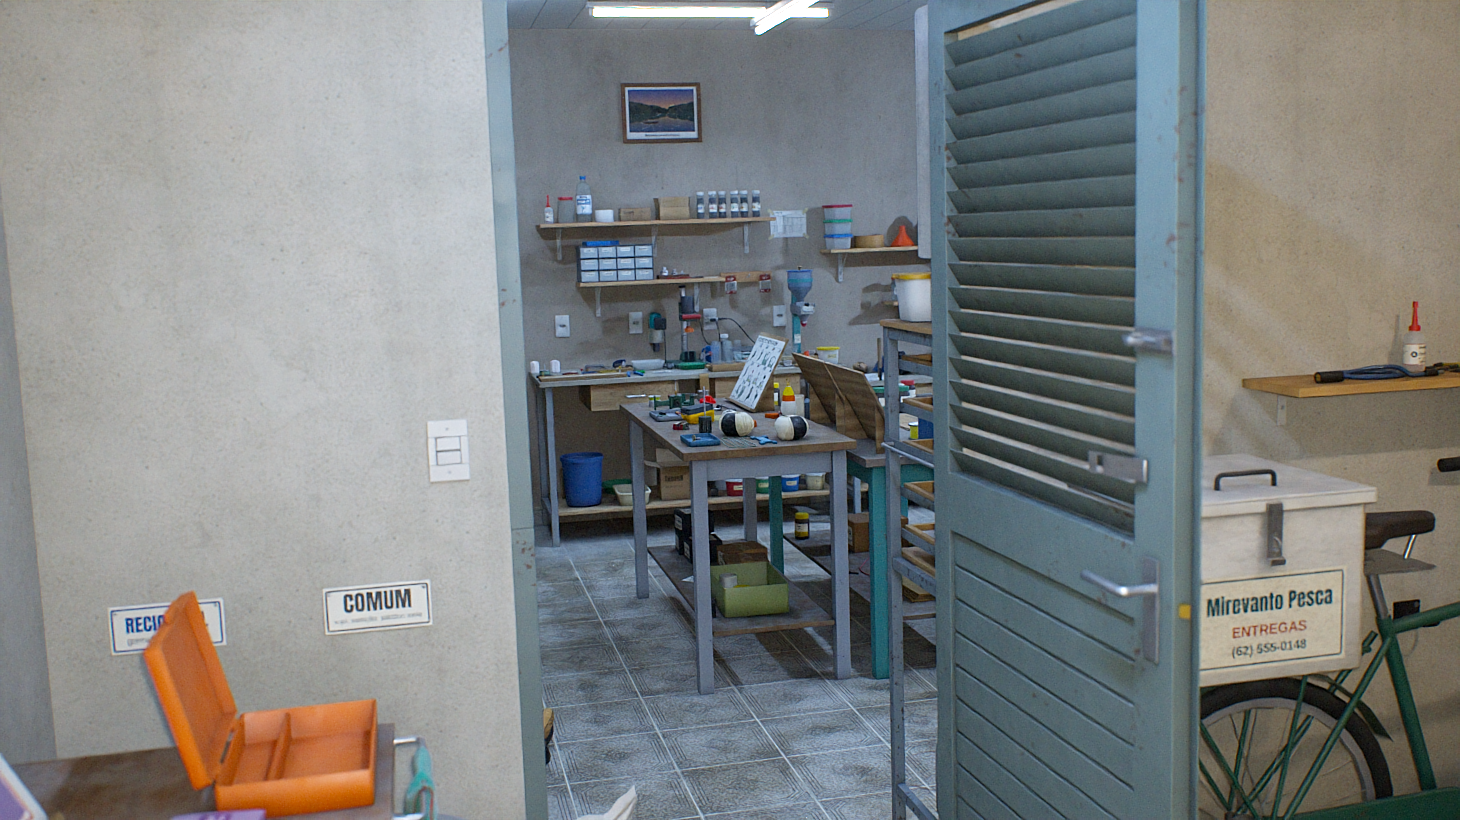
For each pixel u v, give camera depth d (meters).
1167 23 1.925
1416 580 3.152
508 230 2.582
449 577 2.631
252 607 2.552
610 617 5.685
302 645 2.581
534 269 7.402
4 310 2.347
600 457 7.096
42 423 2.431
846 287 7.826
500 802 2.706
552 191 7.376
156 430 2.477
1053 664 2.392
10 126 2.364
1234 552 2.454
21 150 2.372
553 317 7.456
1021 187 2.383
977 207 2.599
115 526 2.479
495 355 2.603
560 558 6.747
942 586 2.820
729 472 4.642
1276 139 2.937
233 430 2.508
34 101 2.368
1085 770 2.306
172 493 2.496
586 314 7.496
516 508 2.646
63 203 2.398
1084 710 2.296
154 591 2.508
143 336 2.453
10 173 2.373
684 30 7.442
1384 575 3.130
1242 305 2.964
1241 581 2.464
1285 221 2.965
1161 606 2.035
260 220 2.477
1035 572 2.436
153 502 2.490
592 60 7.346
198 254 2.459
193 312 2.468
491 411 2.613
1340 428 3.058
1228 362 2.973
